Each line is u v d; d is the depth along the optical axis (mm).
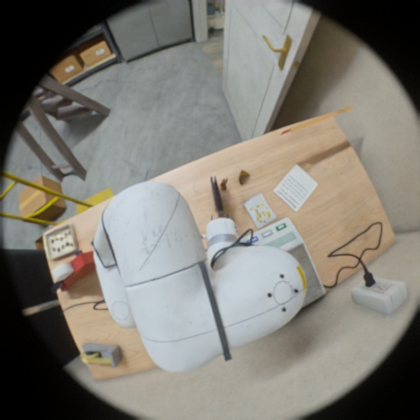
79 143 1612
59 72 1514
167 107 1684
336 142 641
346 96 620
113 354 452
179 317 117
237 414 235
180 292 122
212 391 319
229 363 405
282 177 610
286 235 526
